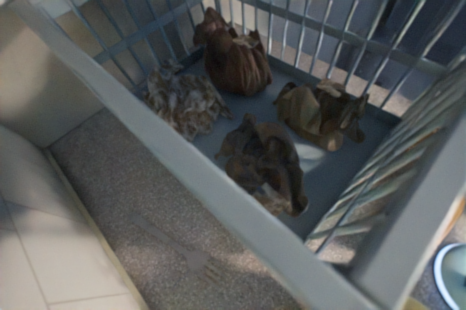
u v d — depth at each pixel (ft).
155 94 1.334
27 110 1.421
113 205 1.335
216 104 1.400
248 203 0.431
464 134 0.452
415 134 0.716
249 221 0.414
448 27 4.775
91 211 1.332
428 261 1.017
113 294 0.955
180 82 1.369
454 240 1.046
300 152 1.352
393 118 1.319
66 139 1.645
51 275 0.762
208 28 1.506
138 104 0.602
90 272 0.945
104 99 0.630
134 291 1.082
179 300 1.051
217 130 1.507
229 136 1.171
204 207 1.265
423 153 0.539
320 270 0.362
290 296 1.010
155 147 0.524
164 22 1.532
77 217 1.229
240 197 0.439
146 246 1.193
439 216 0.382
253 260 1.101
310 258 0.372
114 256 1.181
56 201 1.180
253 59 1.358
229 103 1.618
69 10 1.163
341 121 1.078
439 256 0.998
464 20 4.530
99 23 1.428
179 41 1.919
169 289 1.079
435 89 1.054
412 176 0.480
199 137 1.495
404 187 0.475
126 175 1.430
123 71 1.508
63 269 0.831
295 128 1.397
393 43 1.075
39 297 0.661
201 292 1.057
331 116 1.225
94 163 1.507
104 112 1.742
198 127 1.439
